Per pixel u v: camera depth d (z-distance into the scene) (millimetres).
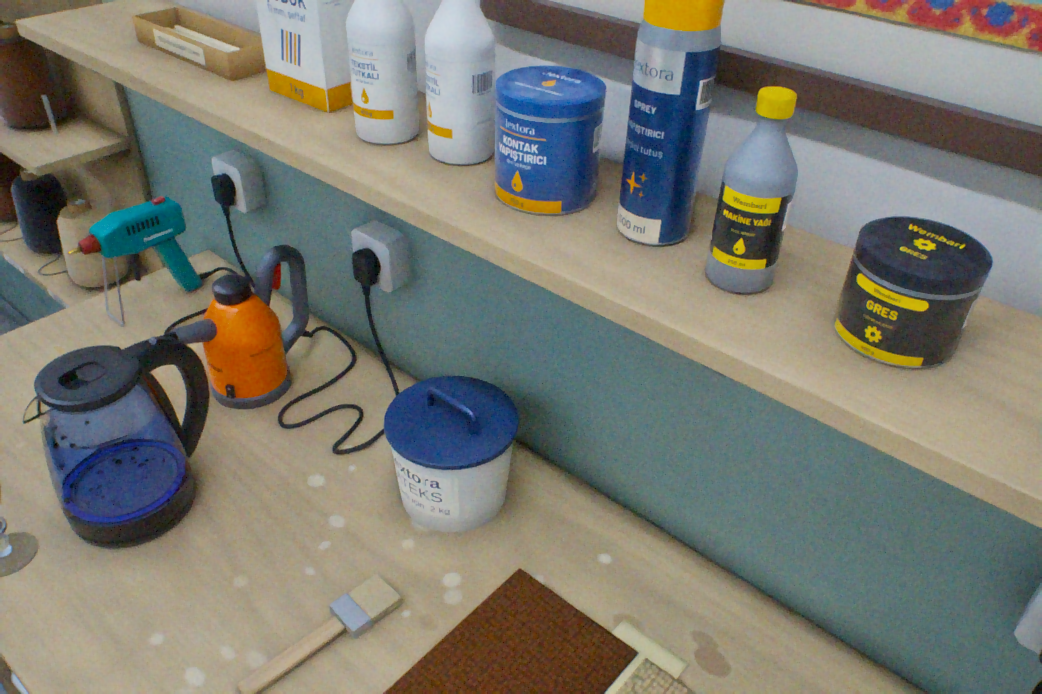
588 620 984
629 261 721
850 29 663
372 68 850
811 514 926
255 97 1005
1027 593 792
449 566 1048
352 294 1366
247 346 1213
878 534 877
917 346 596
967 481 537
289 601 999
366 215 1238
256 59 1062
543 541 1085
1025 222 649
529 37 889
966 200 671
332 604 981
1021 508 520
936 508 817
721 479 995
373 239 1182
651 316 655
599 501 1144
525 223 771
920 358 602
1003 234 663
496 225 766
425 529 1095
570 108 722
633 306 665
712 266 687
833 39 675
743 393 913
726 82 737
